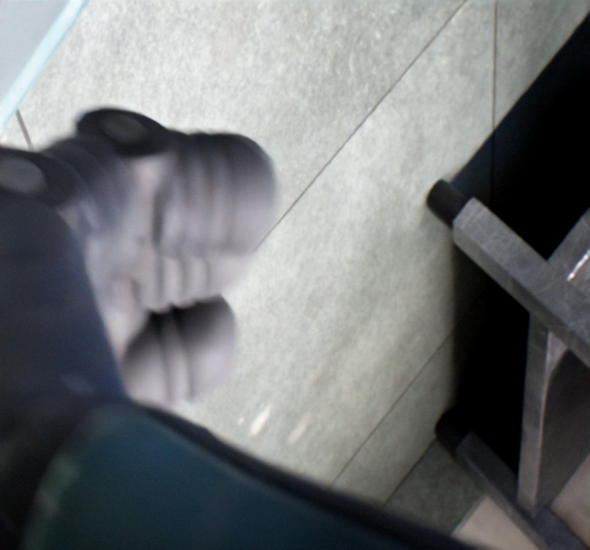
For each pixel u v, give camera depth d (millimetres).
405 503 1881
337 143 1270
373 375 1624
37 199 125
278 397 1452
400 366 1676
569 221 1886
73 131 143
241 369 1353
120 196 137
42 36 509
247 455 91
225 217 146
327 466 1659
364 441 1711
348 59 1208
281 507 85
